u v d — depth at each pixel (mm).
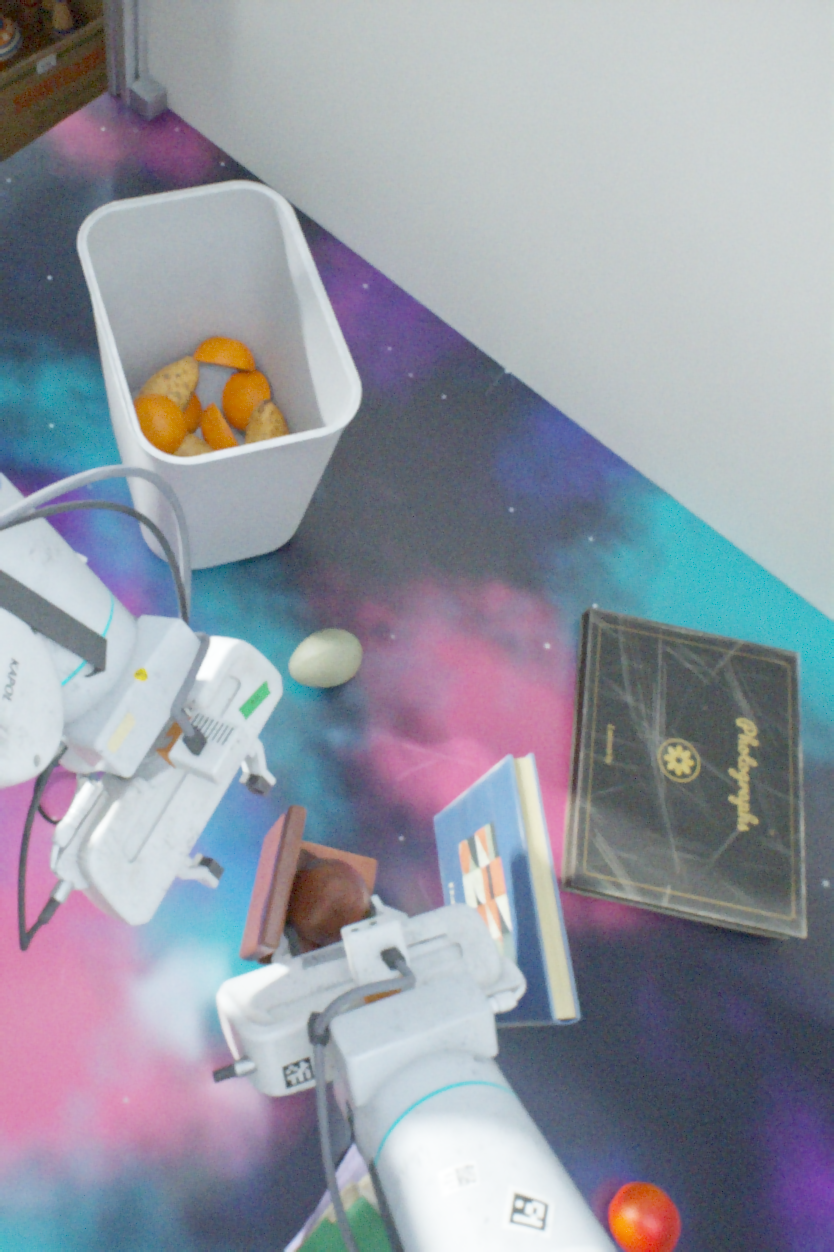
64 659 626
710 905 1055
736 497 1216
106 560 1199
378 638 1185
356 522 1244
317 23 1190
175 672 660
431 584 1218
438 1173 575
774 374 1065
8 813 1074
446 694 1163
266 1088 720
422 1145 594
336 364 995
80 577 640
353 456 1282
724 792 1105
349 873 814
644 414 1233
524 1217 539
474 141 1142
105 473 600
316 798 1104
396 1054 636
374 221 1346
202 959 1030
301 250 1027
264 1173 958
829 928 1088
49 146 1452
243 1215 943
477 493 1273
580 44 975
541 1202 548
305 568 1214
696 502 1268
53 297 1347
